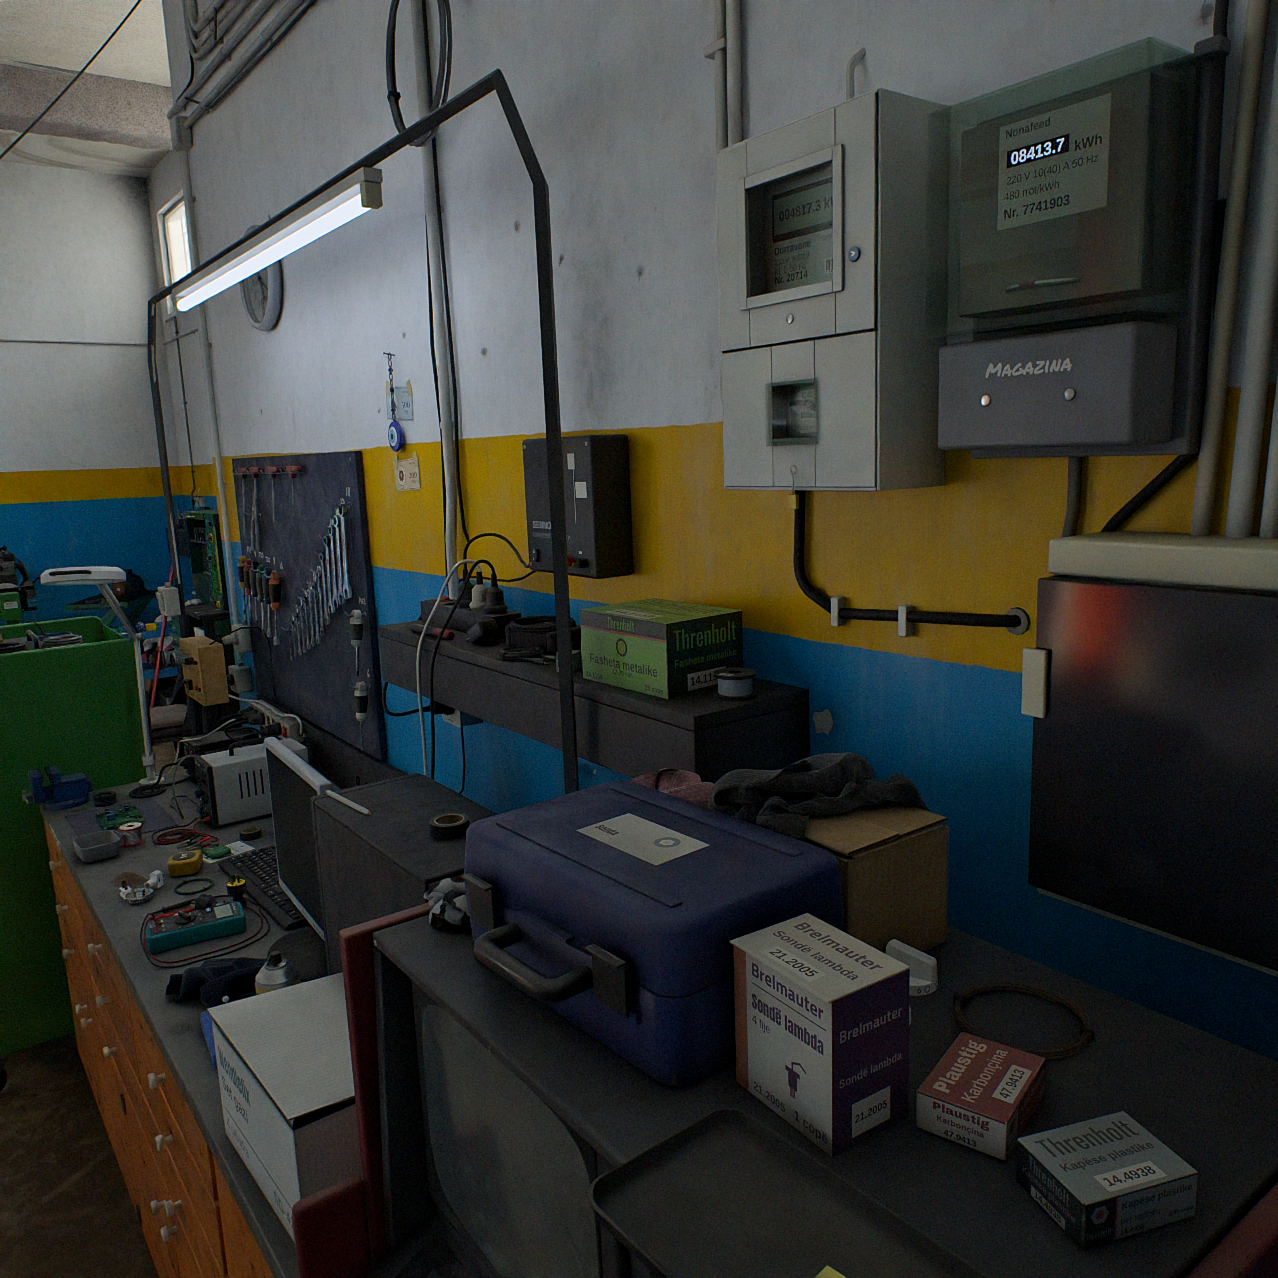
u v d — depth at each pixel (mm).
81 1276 2362
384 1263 1042
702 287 1333
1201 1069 733
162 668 7289
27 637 3211
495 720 1562
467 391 1886
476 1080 888
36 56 6331
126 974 1910
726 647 1297
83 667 3032
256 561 2996
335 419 2433
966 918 1127
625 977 728
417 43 1812
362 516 2347
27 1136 2869
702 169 1303
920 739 1145
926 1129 678
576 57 1483
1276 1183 619
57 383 8832
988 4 960
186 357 8767
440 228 1858
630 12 1373
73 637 3146
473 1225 945
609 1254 747
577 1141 760
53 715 2999
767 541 1300
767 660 1330
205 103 2836
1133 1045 765
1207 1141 659
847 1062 653
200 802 2707
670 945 710
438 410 1961
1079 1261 567
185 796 2903
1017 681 1035
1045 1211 605
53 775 2817
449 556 1972
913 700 1145
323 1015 1383
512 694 1507
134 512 9316
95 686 3057
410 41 1879
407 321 2048
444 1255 1017
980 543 1047
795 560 1244
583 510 1502
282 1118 1185
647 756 1248
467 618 1764
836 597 1199
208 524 6533
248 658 3335
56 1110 2981
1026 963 890
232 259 2161
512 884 856
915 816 916
